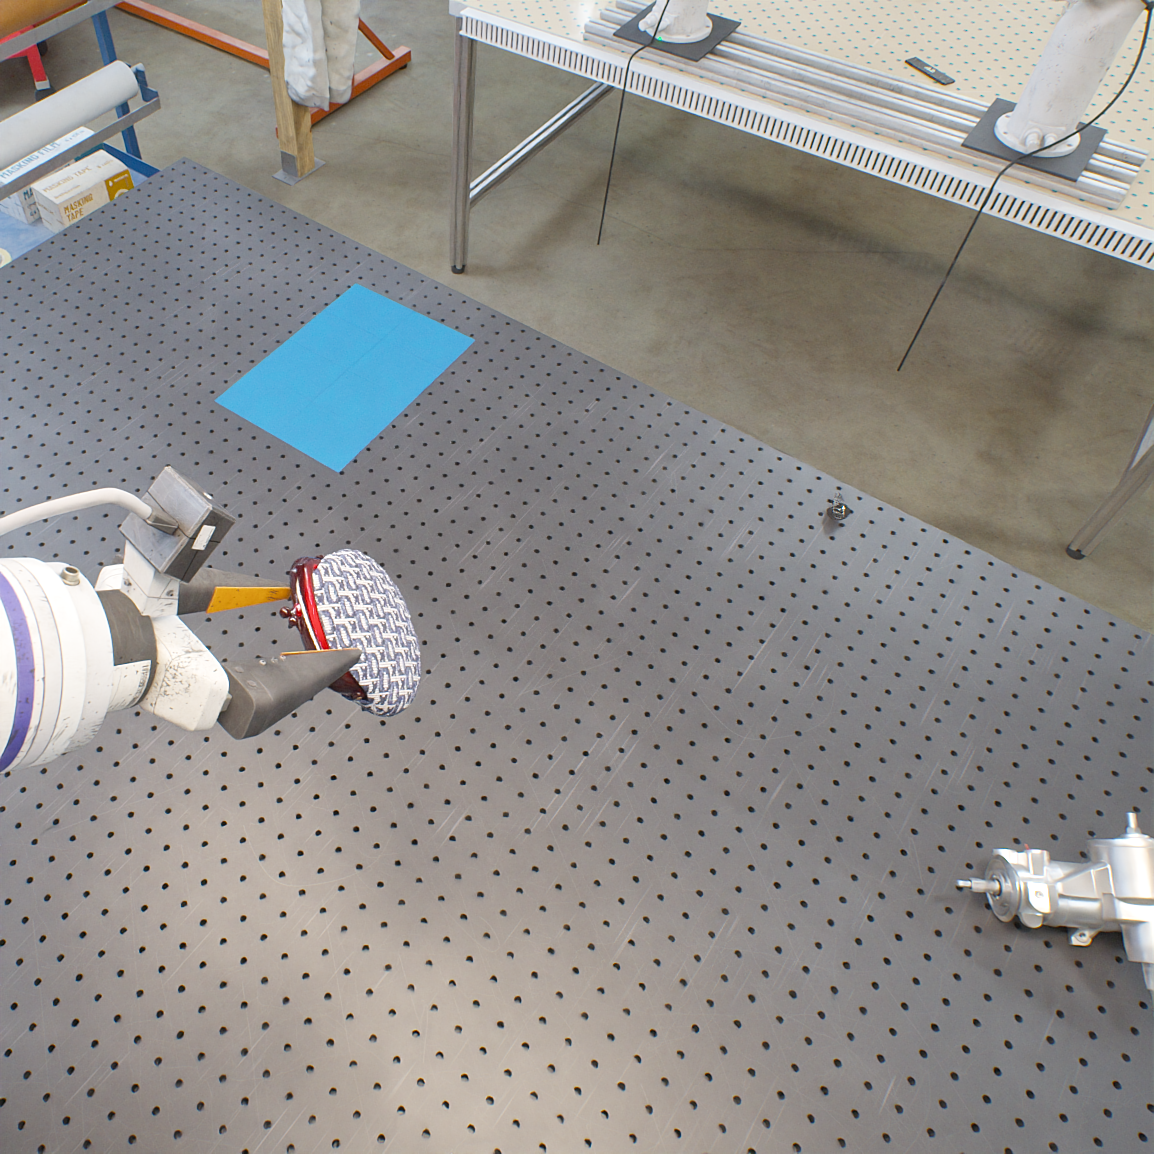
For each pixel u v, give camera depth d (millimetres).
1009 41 1893
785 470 1190
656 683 1015
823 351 2383
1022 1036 807
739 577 1095
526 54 1992
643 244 2660
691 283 2553
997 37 1904
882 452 2177
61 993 844
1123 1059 803
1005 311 2457
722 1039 810
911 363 2350
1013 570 1092
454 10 2068
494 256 2643
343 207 2798
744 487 1175
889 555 1109
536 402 1272
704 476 1187
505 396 1280
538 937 863
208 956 860
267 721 516
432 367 1316
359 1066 804
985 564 1098
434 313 1385
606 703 1003
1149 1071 789
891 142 1686
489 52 3334
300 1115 784
